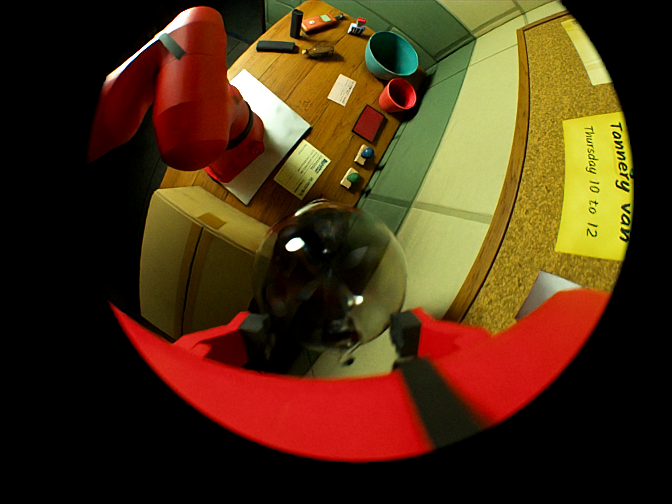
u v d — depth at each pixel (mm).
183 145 139
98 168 594
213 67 153
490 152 254
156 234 233
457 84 447
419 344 61
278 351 498
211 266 280
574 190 105
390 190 483
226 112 185
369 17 601
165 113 120
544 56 172
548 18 149
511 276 134
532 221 141
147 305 202
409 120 617
